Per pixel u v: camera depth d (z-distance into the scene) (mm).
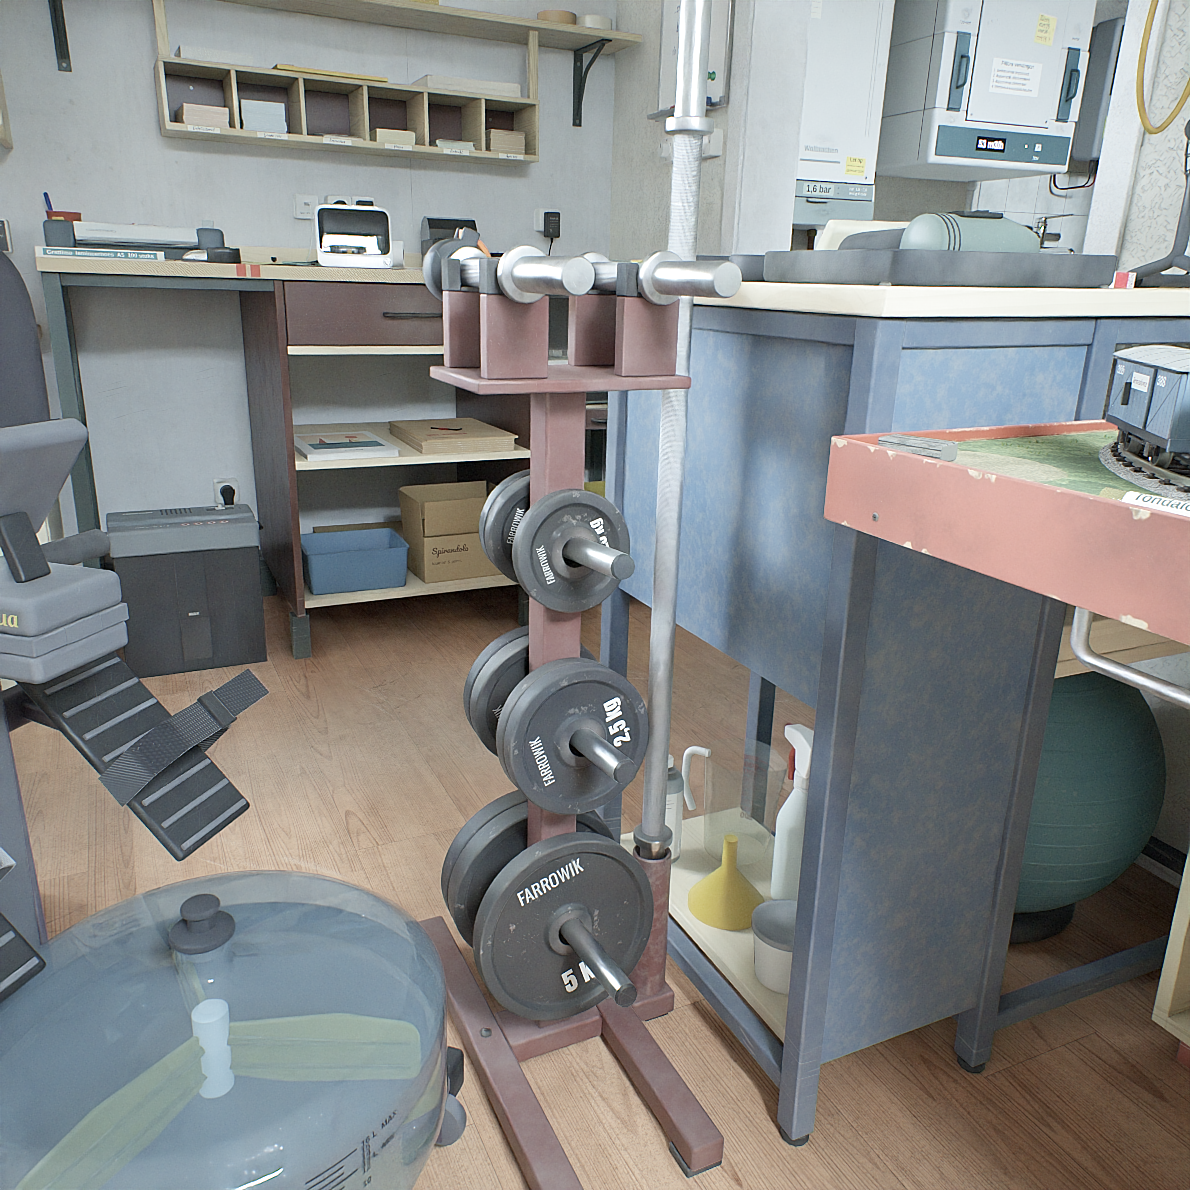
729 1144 1095
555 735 1017
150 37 2435
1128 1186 1067
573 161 2960
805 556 968
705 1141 1047
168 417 2682
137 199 2513
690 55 941
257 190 2621
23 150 2390
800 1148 1093
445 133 2775
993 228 891
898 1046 1240
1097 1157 1099
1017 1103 1164
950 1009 1157
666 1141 1096
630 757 1061
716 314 1048
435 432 2497
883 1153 1092
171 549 2207
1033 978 1370
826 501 783
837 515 773
